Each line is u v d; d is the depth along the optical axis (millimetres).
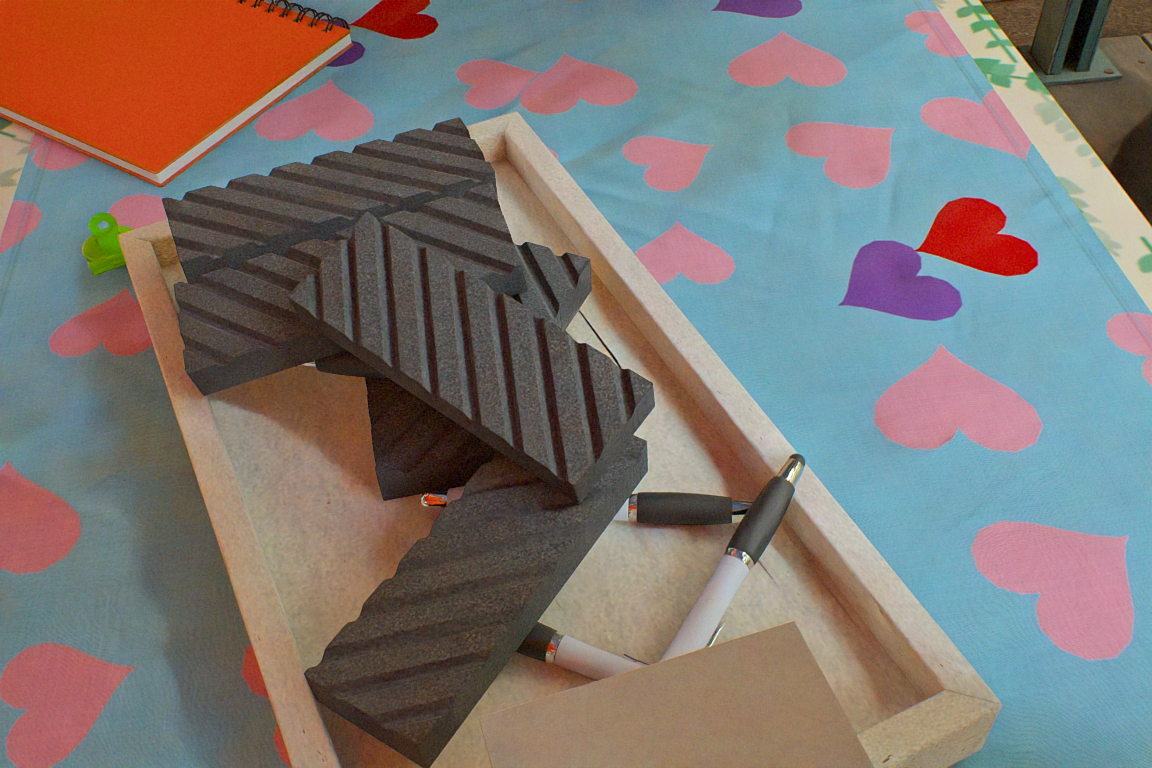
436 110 690
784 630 344
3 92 703
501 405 426
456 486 472
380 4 781
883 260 580
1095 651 427
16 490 502
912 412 510
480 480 435
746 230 601
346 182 526
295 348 477
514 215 594
